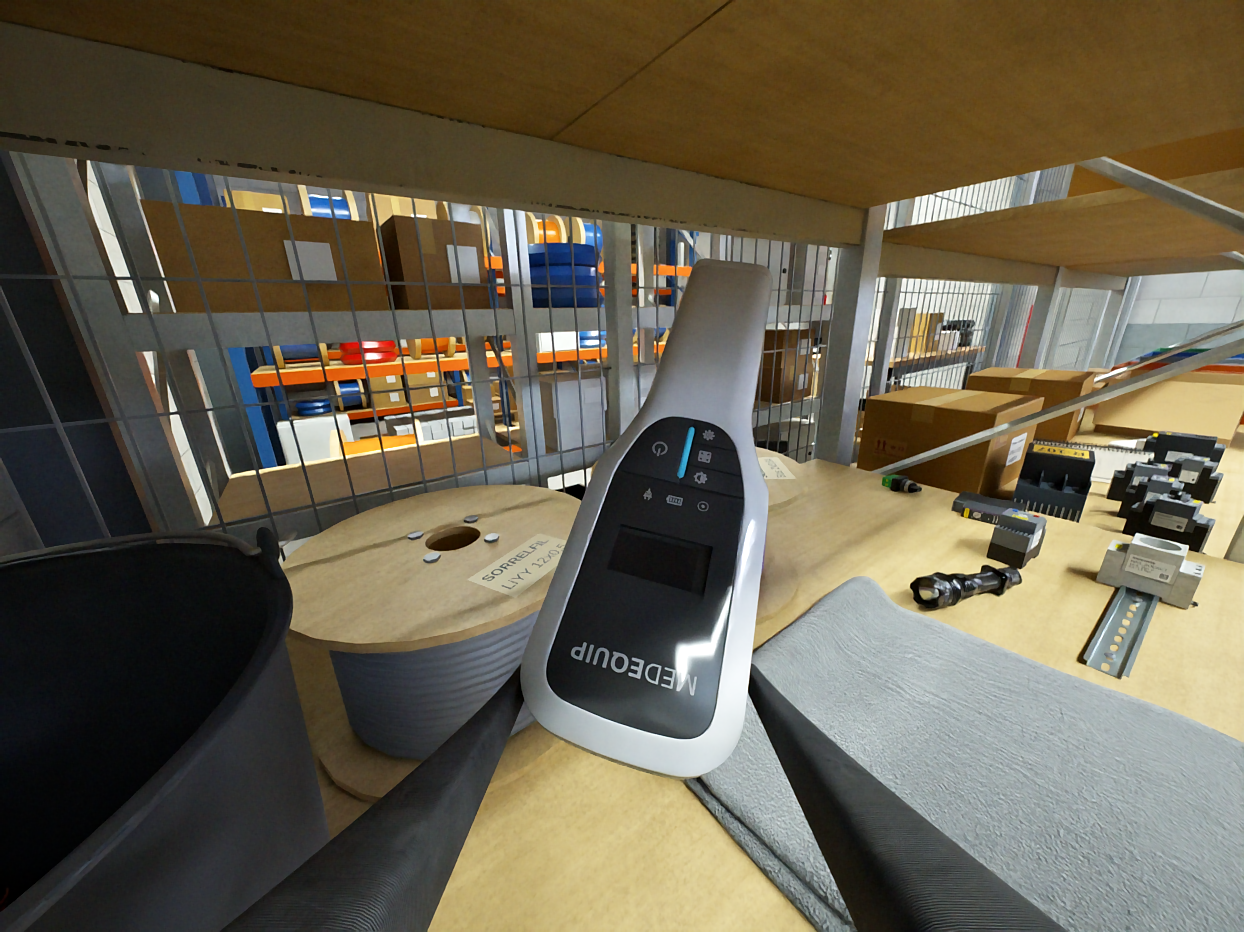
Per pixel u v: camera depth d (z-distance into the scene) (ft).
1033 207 2.759
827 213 3.051
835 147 2.060
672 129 1.806
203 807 0.470
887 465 3.992
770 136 1.909
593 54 1.281
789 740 0.322
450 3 1.060
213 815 0.482
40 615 0.832
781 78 1.444
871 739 1.330
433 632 1.058
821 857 1.041
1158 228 3.385
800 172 2.405
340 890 0.198
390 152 1.560
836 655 1.632
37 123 1.126
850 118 1.758
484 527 1.598
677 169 2.264
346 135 1.480
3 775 0.843
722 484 0.492
